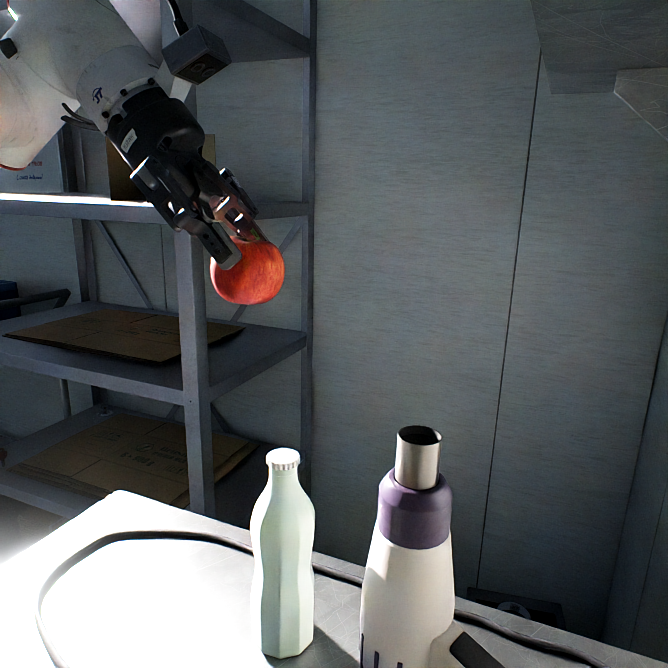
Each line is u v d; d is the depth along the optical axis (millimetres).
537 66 1060
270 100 1304
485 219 1172
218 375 1076
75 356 1167
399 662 427
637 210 1052
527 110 1086
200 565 599
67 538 638
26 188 1696
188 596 554
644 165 1029
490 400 1270
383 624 424
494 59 1087
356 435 1445
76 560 602
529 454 1264
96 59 447
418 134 1184
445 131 1160
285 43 1109
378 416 1403
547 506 1278
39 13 450
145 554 614
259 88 1308
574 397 1190
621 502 1206
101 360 1146
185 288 926
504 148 1121
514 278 1182
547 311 1168
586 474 1222
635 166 1036
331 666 478
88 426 1629
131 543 632
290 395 1500
